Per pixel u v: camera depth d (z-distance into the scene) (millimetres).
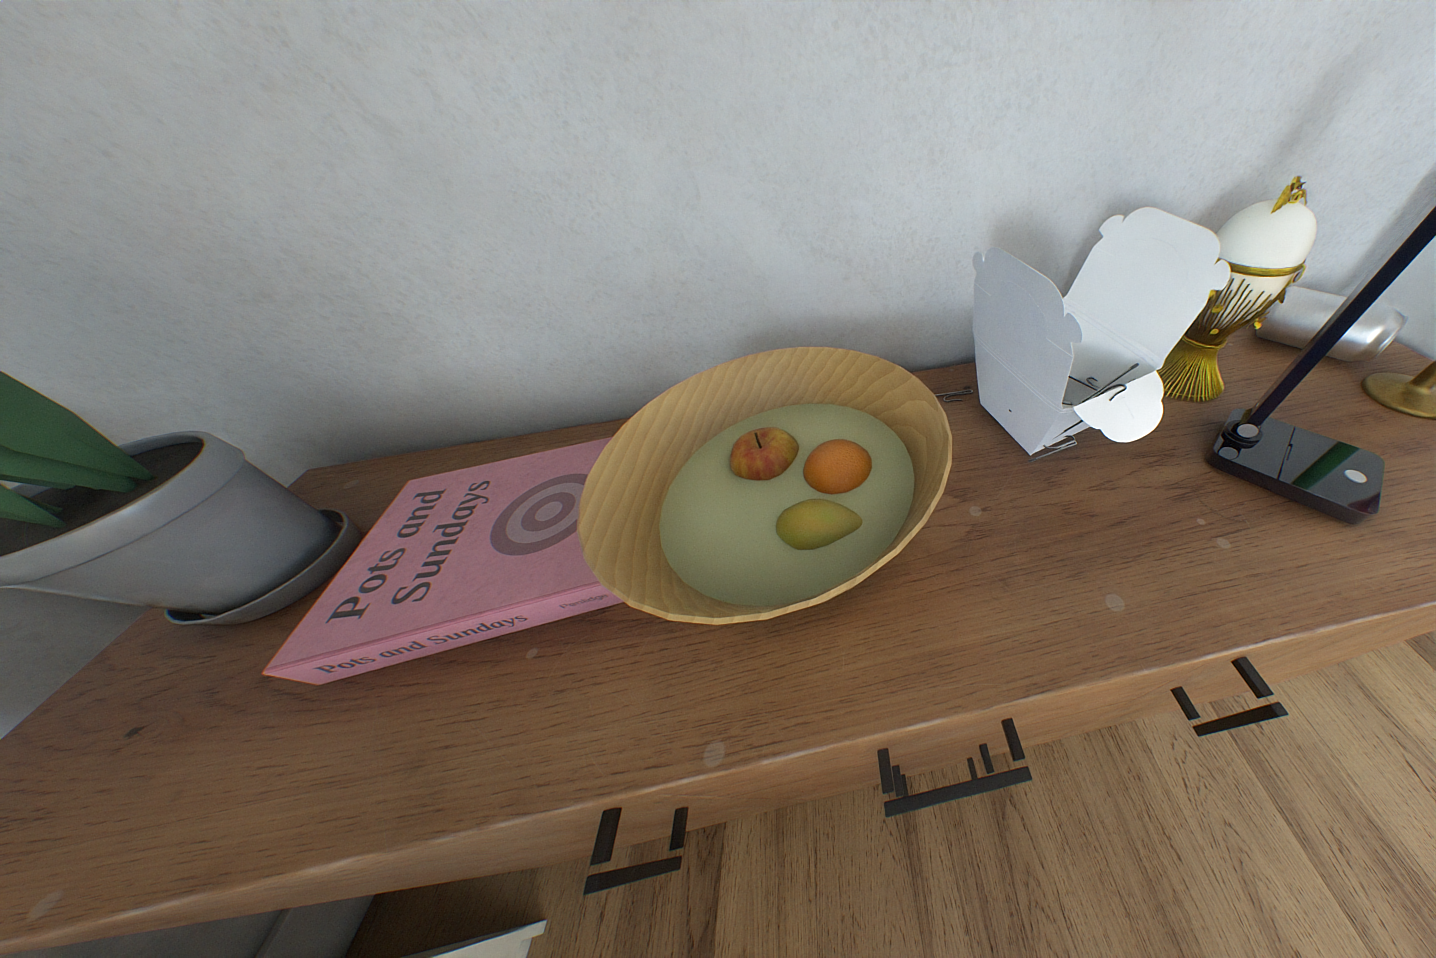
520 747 261
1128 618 294
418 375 431
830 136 348
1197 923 695
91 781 262
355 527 385
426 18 264
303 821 241
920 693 269
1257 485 364
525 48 281
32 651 519
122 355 368
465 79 286
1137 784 826
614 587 225
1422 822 764
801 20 295
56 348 355
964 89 342
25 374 365
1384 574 305
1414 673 932
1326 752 843
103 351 363
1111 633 288
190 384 396
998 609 304
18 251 307
